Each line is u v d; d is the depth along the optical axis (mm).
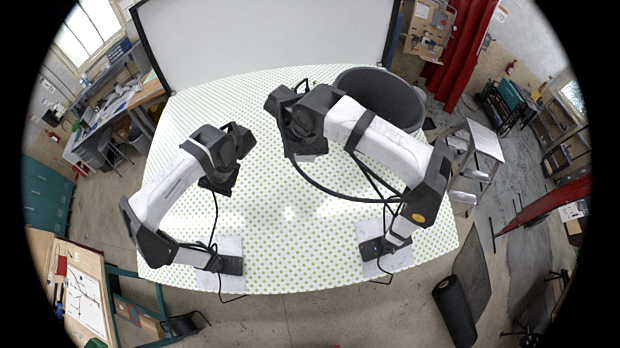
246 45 883
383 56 1017
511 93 1324
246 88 991
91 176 1785
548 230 1112
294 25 815
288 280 597
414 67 2016
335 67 1063
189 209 702
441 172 272
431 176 230
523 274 972
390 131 270
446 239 628
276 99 357
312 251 640
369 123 273
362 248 621
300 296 1305
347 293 1305
